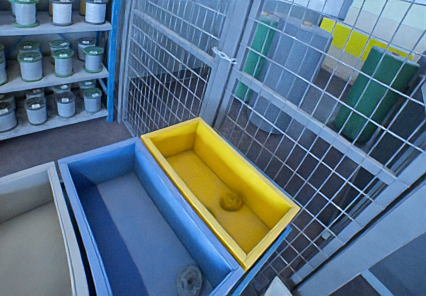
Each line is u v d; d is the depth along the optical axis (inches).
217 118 38.76
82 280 11.62
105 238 17.67
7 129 52.84
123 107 71.96
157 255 17.59
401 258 38.54
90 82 73.91
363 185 49.66
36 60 50.50
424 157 17.67
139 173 23.85
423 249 36.13
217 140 26.99
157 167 21.06
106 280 11.87
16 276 14.41
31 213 17.65
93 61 62.50
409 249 37.45
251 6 30.81
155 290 15.30
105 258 16.31
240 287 15.98
